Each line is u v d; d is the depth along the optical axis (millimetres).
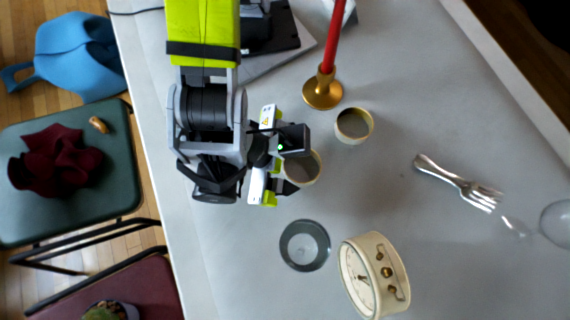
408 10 679
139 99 606
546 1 1490
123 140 893
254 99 604
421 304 471
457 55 632
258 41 625
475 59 630
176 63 313
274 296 472
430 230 512
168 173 551
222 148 349
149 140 574
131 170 862
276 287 477
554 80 1501
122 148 884
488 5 1676
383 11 683
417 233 511
